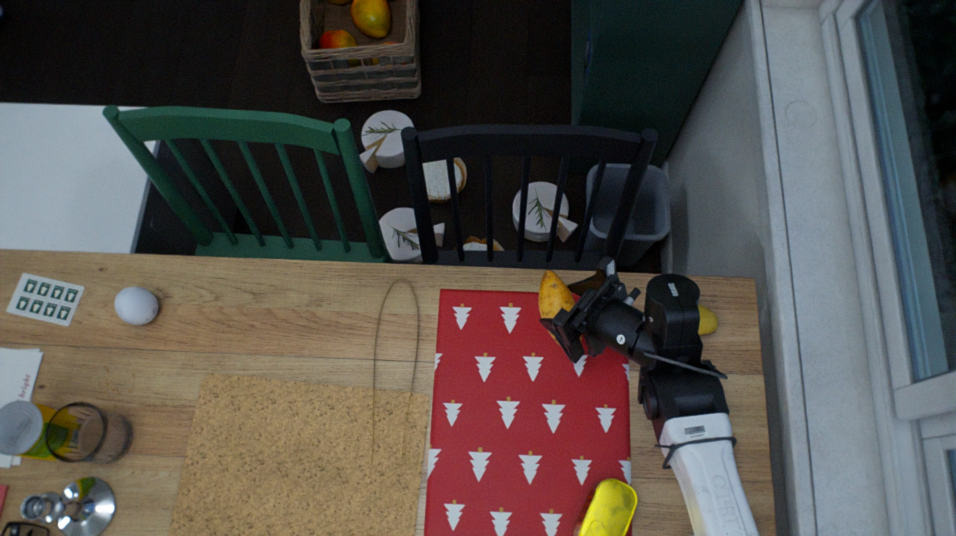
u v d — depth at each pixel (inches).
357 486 40.33
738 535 24.59
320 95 81.27
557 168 80.14
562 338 33.30
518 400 42.08
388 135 78.12
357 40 85.08
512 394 42.20
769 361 45.85
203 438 41.19
